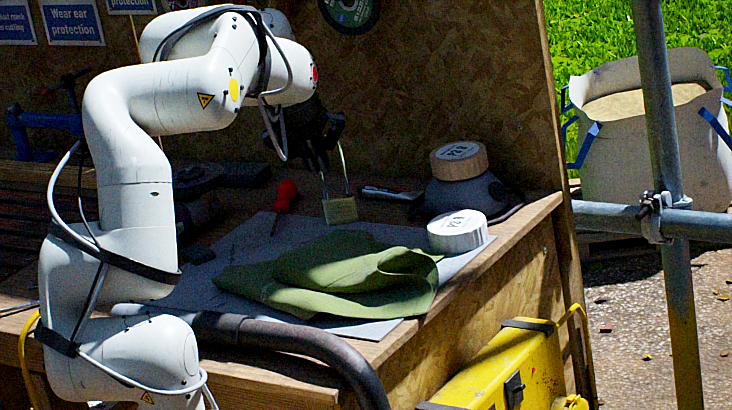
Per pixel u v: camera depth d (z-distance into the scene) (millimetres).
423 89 2465
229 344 2085
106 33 2804
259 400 2081
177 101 1762
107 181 1728
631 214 2580
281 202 2488
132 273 1715
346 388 1969
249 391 2085
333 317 2133
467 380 2182
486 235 2268
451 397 2147
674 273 2641
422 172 2537
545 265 2410
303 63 2084
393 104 2511
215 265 2361
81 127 2822
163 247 1730
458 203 2346
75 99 2814
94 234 1732
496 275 2289
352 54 2513
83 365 1720
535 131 2381
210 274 2334
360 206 2481
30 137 3045
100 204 1741
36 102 2991
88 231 1719
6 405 2432
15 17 2918
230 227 2496
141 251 1716
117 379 1707
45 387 2341
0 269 2504
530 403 2249
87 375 1721
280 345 2032
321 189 2575
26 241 2598
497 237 2281
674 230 2536
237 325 2071
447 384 2183
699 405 2745
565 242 2438
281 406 2062
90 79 2878
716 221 2494
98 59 2844
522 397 2219
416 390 2137
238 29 1833
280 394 1999
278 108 2170
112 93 1774
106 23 2793
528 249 2361
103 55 2832
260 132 2696
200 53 1852
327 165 2377
